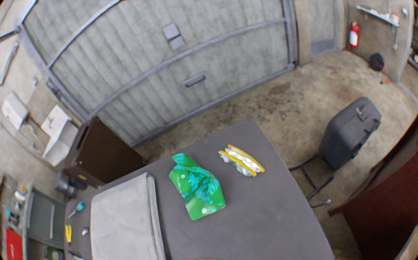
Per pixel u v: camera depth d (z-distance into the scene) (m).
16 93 0.589
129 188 0.399
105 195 0.412
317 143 0.996
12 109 0.539
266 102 1.439
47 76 0.759
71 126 1.134
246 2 0.964
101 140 0.933
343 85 1.195
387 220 0.195
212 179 0.298
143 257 0.249
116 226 0.322
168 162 0.435
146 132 1.641
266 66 1.498
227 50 1.266
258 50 1.339
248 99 1.548
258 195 0.296
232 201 0.308
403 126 0.578
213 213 0.304
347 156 0.606
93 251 0.273
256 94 1.554
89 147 0.805
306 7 1.031
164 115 1.565
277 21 1.106
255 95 1.550
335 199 0.699
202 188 0.326
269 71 1.554
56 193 1.344
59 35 0.614
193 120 1.632
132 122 1.484
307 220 0.222
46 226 0.665
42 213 0.704
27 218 0.464
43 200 0.805
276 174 0.310
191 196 0.320
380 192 0.243
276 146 1.126
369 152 0.726
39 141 1.047
